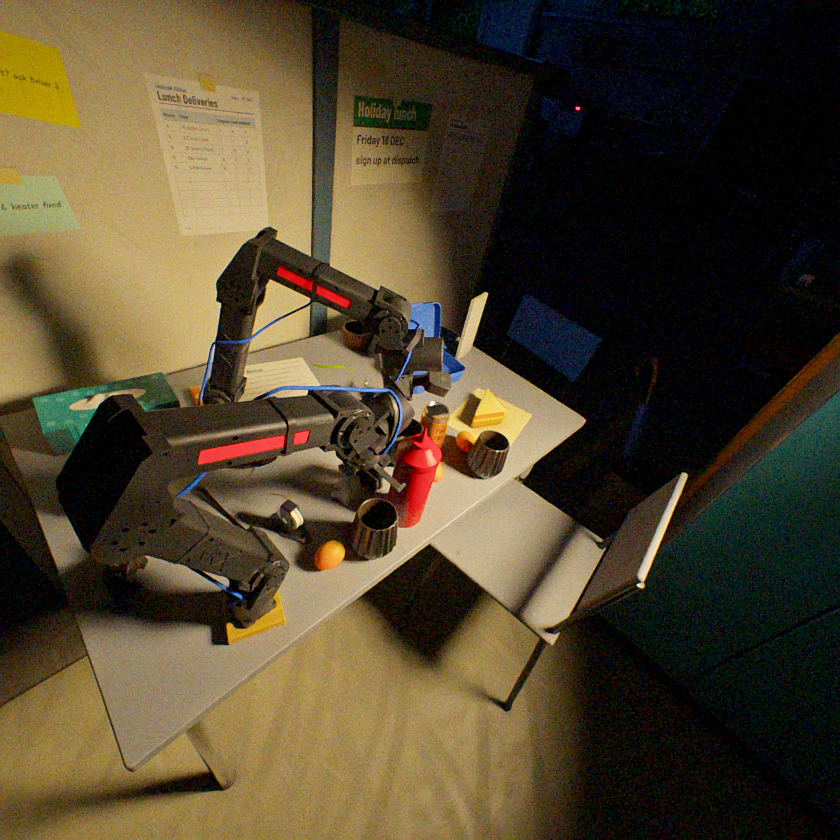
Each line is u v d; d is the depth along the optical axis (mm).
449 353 1375
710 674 1244
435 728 1194
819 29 6817
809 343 3296
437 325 1289
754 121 9728
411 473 718
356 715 1182
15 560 1336
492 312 3467
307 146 1019
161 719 538
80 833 951
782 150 9571
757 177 9975
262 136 940
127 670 570
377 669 1280
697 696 1304
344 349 1276
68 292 863
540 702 1296
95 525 322
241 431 388
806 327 4133
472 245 1696
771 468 946
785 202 9804
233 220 998
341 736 1141
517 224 5977
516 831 1071
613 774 1198
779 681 1112
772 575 1026
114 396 349
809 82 7167
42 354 895
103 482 345
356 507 840
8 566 1321
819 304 2509
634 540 918
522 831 1073
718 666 1234
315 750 1110
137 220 871
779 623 1057
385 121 1121
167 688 562
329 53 929
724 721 1270
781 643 1072
